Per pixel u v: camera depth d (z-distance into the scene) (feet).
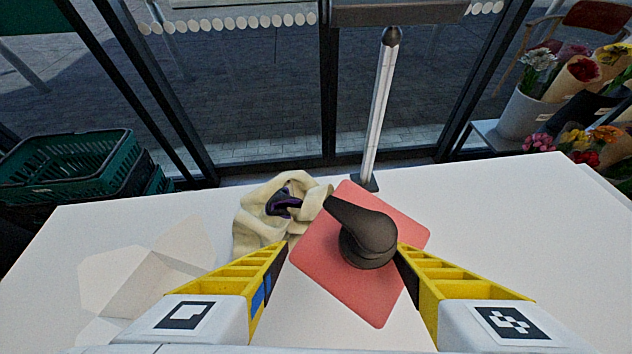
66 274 1.434
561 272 1.375
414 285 0.344
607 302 1.266
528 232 1.547
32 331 1.239
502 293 0.290
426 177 1.883
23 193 2.689
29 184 3.087
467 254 1.459
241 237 1.462
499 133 4.209
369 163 1.640
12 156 2.971
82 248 1.545
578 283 1.333
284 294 1.331
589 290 1.308
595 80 3.108
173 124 3.919
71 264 1.475
